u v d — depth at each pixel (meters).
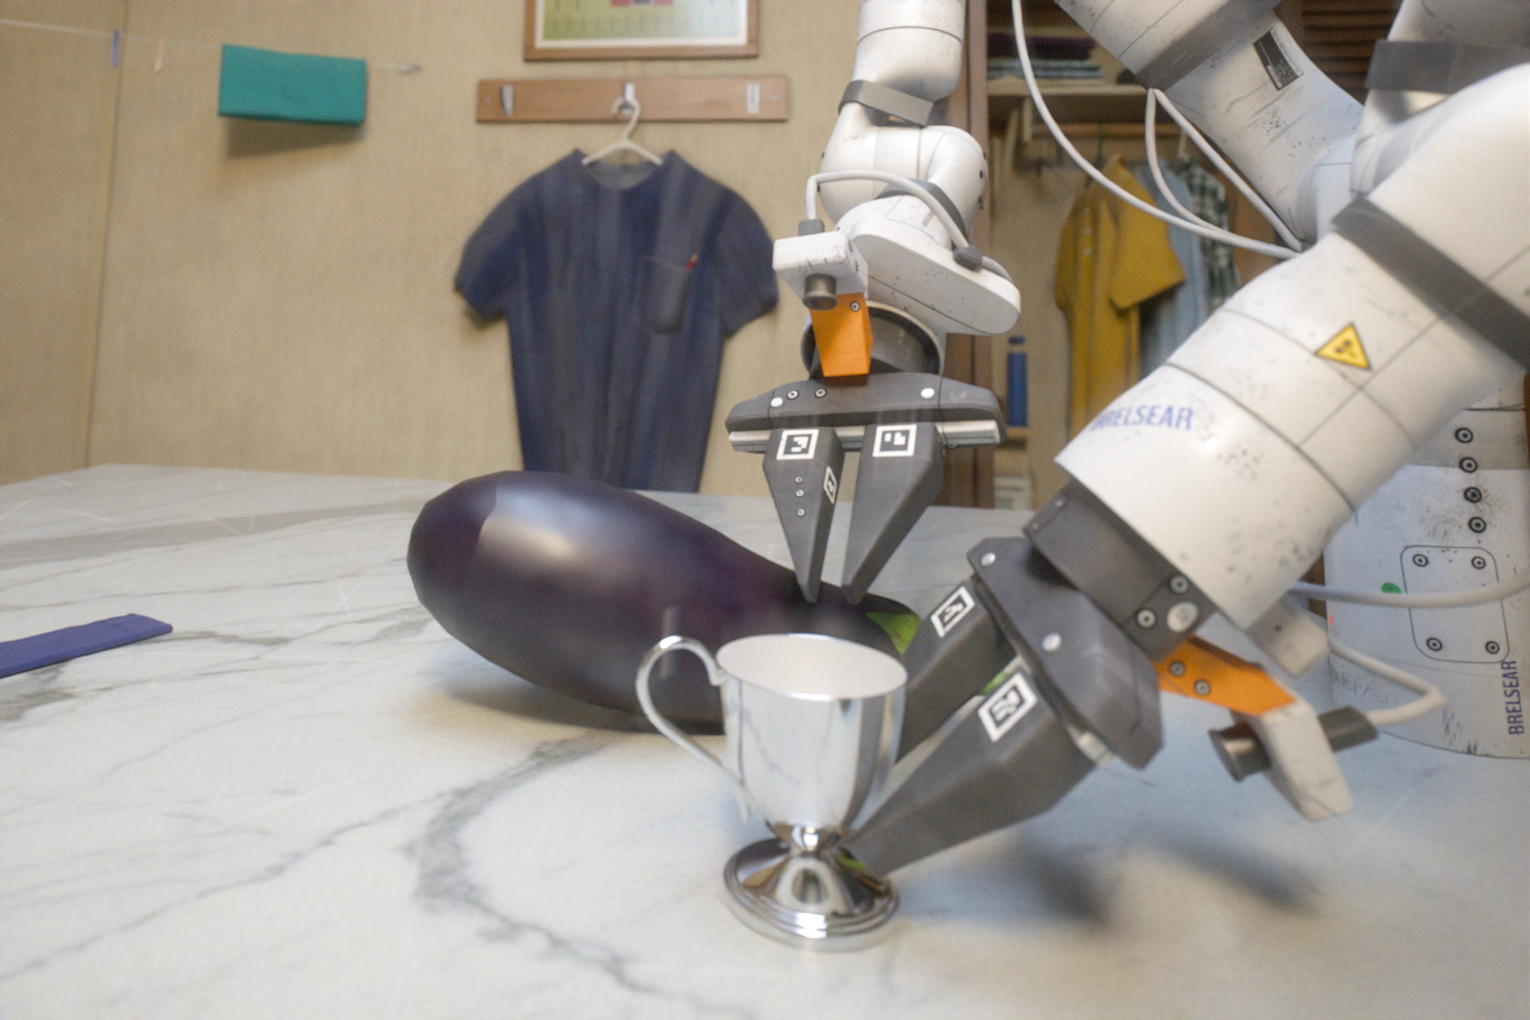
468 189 2.116
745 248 1.982
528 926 0.334
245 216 2.189
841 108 0.671
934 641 0.385
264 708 0.515
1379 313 0.307
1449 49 0.329
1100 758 0.285
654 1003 0.298
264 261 2.169
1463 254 0.299
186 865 0.365
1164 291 2.397
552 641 0.468
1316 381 0.310
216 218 2.200
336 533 0.948
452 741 0.481
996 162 2.896
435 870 0.367
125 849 0.375
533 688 0.555
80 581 0.751
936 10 0.647
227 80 1.975
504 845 0.386
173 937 0.322
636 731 0.499
